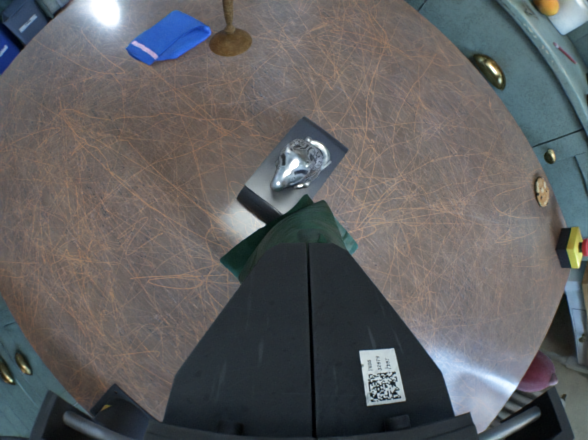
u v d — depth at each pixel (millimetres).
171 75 270
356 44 313
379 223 295
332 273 86
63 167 239
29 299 216
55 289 227
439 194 312
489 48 341
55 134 238
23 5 471
